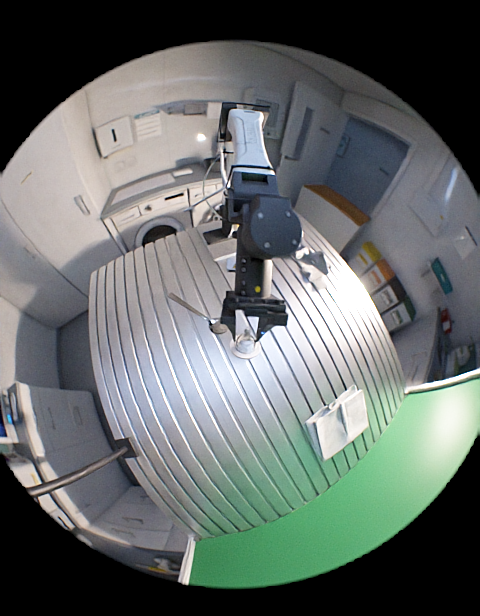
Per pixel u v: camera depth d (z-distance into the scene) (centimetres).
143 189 75.6
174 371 36.9
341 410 32.2
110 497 30.9
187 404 33.9
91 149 32.1
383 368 38.4
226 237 51.7
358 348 41.1
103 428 85.8
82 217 55.4
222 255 49.4
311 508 16.6
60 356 103.5
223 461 27.4
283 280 48.7
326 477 24.0
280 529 12.2
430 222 43.0
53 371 83.9
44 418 28.9
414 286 95.2
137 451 25.5
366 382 36.5
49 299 76.7
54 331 104.2
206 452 28.1
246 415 32.8
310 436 30.1
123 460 76.0
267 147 103.9
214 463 26.9
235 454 29.3
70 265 74.5
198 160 101.1
